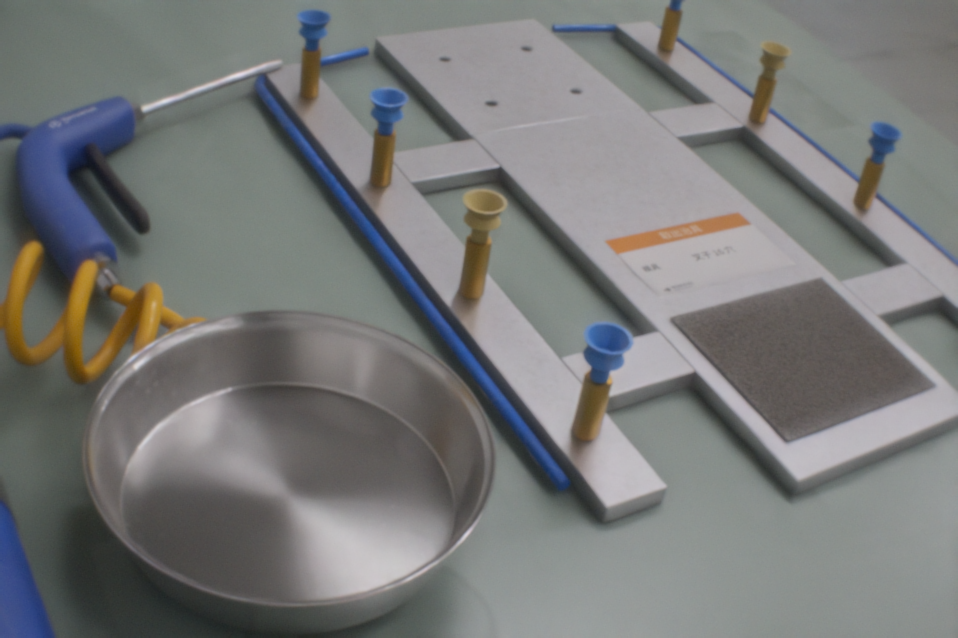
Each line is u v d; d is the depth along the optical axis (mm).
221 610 395
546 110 723
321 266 591
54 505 450
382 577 432
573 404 521
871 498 513
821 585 470
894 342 587
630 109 739
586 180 666
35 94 690
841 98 822
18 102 681
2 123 661
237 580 422
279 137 680
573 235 622
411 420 494
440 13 838
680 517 491
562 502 490
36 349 488
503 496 488
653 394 545
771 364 558
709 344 564
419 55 759
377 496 463
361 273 591
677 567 470
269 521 445
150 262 576
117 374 452
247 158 659
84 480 463
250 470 464
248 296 566
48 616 409
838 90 832
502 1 868
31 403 491
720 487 507
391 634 428
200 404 488
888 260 661
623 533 480
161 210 611
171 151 656
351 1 837
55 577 424
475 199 548
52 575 424
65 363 469
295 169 656
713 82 786
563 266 617
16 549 381
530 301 591
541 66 769
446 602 442
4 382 498
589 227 630
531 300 591
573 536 476
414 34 783
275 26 792
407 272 582
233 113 696
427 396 486
